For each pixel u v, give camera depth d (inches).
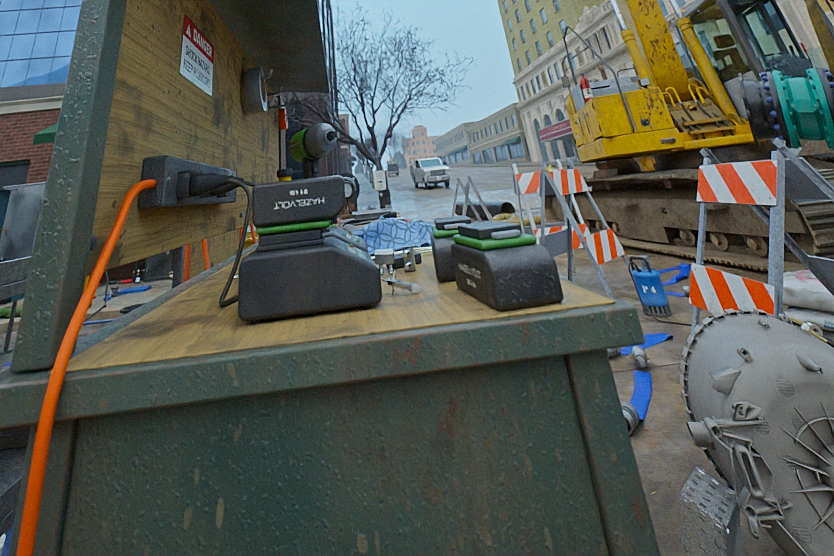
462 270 18.41
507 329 14.32
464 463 13.76
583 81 249.91
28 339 14.81
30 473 12.36
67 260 15.83
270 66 64.33
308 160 39.96
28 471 13.43
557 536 13.08
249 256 17.90
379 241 33.82
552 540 13.05
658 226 201.73
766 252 153.68
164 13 27.65
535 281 15.51
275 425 14.13
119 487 13.51
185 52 31.01
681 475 57.94
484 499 13.41
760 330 48.03
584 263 193.79
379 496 13.44
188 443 13.94
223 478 13.60
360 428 14.10
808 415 40.97
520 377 14.66
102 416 14.21
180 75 29.73
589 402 14.15
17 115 356.45
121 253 20.37
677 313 118.52
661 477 57.98
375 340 14.20
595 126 232.36
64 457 13.56
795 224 140.46
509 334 14.26
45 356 14.62
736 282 78.20
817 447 40.53
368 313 16.89
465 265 18.03
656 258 187.84
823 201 132.79
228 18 46.89
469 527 13.16
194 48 33.07
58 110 358.22
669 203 194.12
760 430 41.85
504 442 13.97
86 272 16.89
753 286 74.24
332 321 16.35
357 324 15.63
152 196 22.40
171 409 14.29
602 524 13.21
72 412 13.41
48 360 14.58
